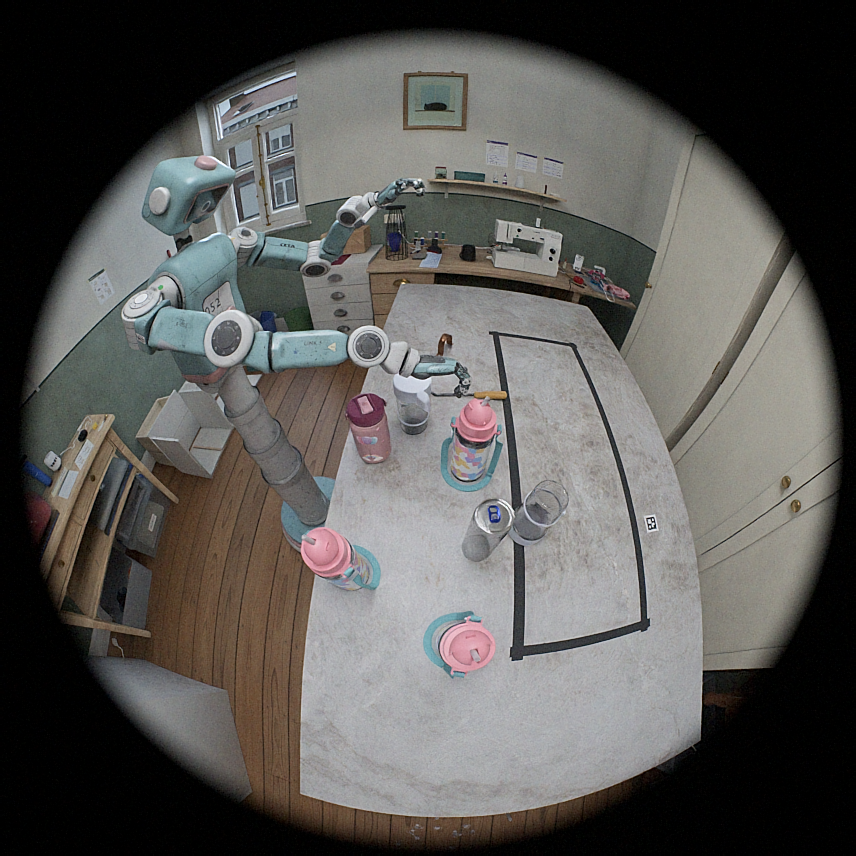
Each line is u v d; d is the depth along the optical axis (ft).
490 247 5.439
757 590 0.936
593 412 2.356
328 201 4.619
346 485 1.897
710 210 1.120
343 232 1.571
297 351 1.128
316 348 1.152
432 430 2.190
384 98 2.379
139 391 3.969
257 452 2.368
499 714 0.996
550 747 0.776
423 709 1.037
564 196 4.161
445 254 5.041
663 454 2.081
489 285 6.501
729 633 1.058
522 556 1.618
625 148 2.473
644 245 4.082
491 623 1.373
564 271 4.798
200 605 3.044
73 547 1.244
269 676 2.586
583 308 3.710
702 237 1.454
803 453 0.716
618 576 1.478
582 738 0.772
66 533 1.172
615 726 0.767
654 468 1.990
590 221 4.522
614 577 1.478
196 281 1.009
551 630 1.316
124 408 3.500
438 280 6.497
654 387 3.199
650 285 2.833
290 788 1.225
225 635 2.841
